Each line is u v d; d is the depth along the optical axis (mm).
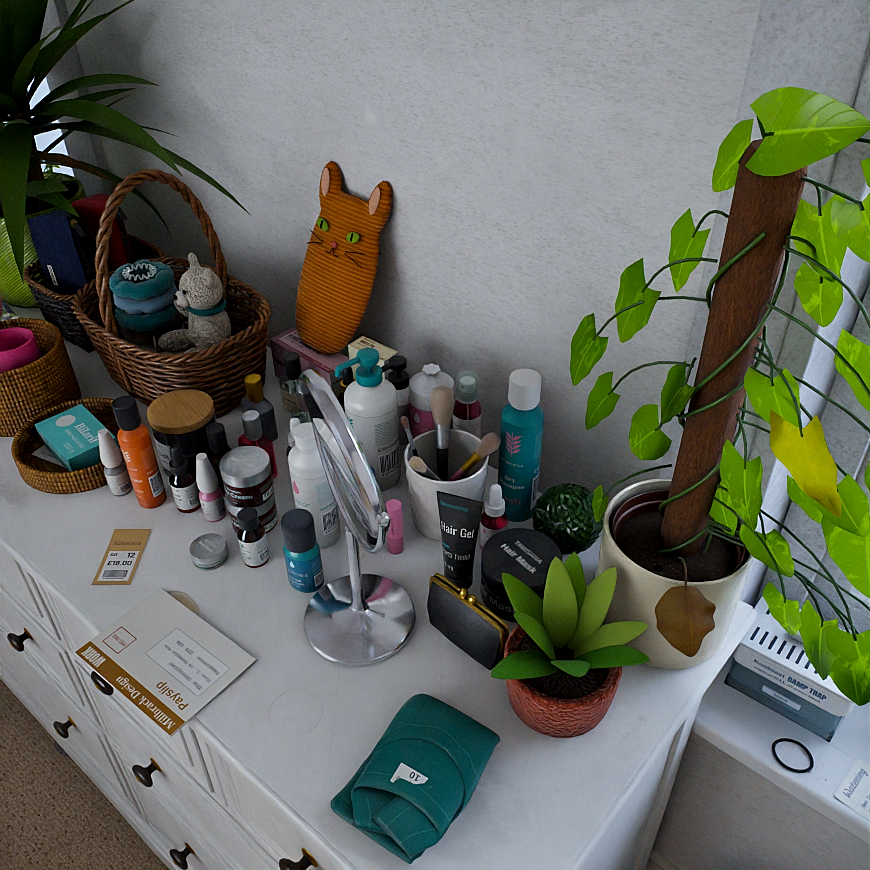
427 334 1234
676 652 860
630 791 788
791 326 838
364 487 710
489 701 857
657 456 821
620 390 1042
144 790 1421
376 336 1317
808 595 1193
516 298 1082
